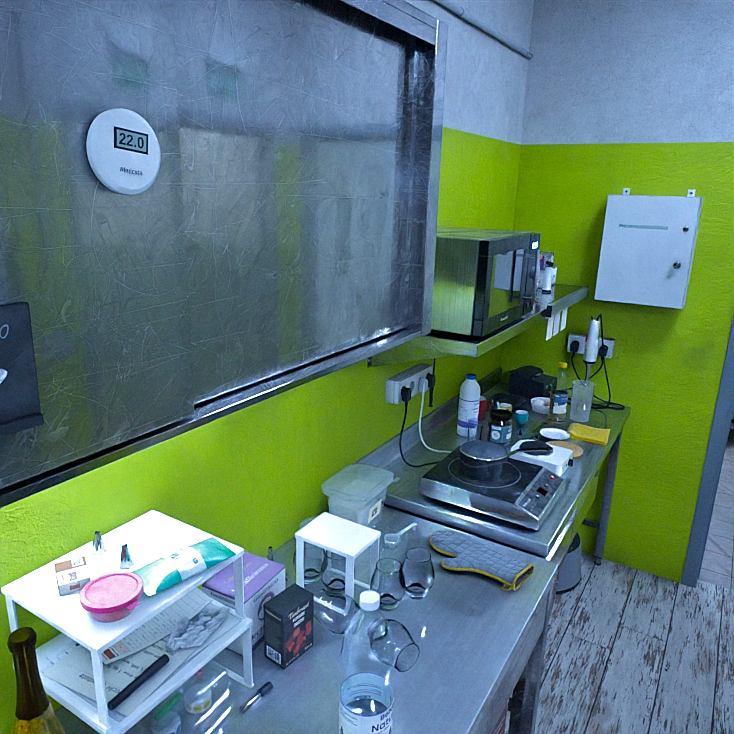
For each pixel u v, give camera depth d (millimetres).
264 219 940
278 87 917
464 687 1273
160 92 707
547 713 2208
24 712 950
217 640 1159
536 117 2851
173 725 1134
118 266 698
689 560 2922
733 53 2410
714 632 2644
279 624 1280
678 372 2772
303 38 946
